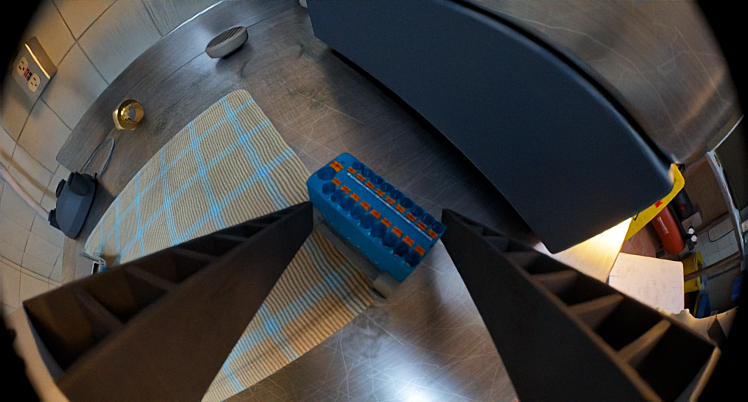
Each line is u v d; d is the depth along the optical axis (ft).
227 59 0.872
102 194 0.595
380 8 0.367
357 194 0.334
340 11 0.489
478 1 0.205
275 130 0.566
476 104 0.337
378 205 0.328
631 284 0.618
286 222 0.260
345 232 0.359
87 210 0.550
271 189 0.485
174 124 0.689
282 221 0.249
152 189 0.533
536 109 0.239
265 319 0.365
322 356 0.344
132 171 0.613
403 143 0.528
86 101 0.604
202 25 0.869
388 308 0.377
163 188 0.528
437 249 0.416
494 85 0.280
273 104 0.640
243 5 0.930
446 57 0.326
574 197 0.244
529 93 0.234
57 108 0.407
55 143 0.500
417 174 0.489
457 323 0.352
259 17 1.059
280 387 0.316
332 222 0.380
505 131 0.313
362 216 0.340
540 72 0.201
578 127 0.192
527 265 0.173
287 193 0.477
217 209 0.476
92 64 0.502
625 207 0.165
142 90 0.878
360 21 0.454
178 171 0.548
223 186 0.503
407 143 0.527
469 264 0.234
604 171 0.181
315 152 0.537
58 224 0.407
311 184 0.344
